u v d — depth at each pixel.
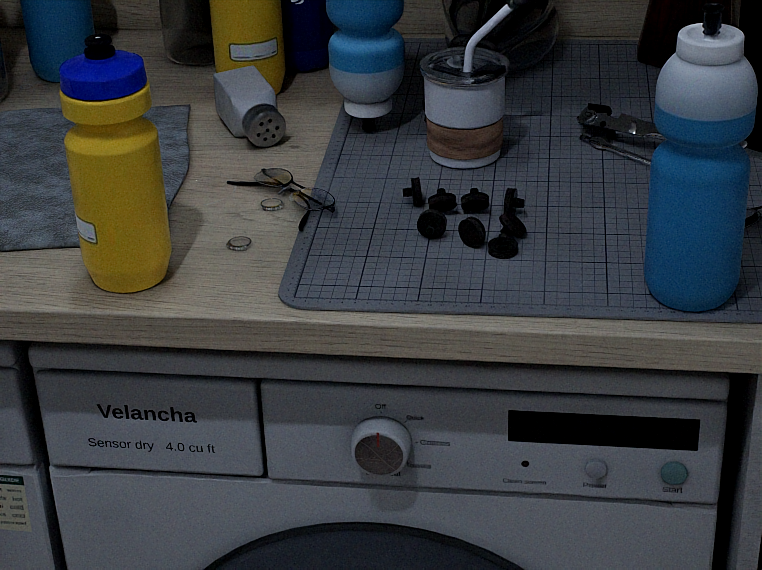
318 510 1.322
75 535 1.377
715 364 1.131
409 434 1.258
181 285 1.218
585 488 1.264
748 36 1.342
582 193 1.330
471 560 1.304
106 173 1.146
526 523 1.297
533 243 1.252
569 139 1.432
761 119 1.362
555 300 1.170
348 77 1.405
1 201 1.357
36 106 1.558
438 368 1.227
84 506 1.358
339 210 1.318
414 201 1.309
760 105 1.356
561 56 1.620
